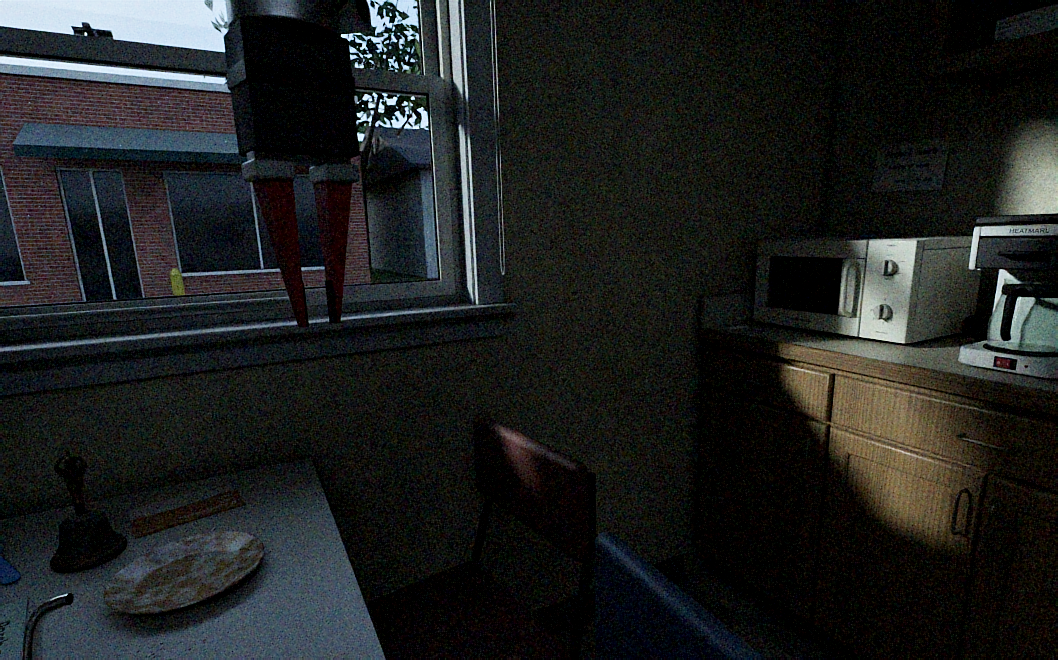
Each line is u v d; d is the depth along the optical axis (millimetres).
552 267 1496
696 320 1794
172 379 1111
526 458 1075
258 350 1166
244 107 352
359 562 1375
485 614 1115
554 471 1002
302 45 355
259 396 1196
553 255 1491
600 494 1725
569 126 1446
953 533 1185
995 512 1138
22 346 975
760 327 1757
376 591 1411
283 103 352
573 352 1579
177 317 1149
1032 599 1107
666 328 1737
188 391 1129
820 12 1823
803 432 1515
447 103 1342
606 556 713
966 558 1197
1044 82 1437
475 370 1438
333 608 731
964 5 1388
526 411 1537
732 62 1677
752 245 1860
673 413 1818
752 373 1643
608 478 1729
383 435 1347
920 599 1301
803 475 1535
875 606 1402
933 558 1264
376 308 1346
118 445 1087
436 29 1326
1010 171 1522
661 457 1827
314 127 367
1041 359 1103
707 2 1592
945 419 1198
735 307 1831
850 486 1421
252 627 699
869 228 1877
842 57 1884
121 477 1099
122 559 857
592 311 1586
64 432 1041
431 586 1209
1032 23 1269
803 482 1535
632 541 1830
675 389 1803
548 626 1712
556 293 1517
